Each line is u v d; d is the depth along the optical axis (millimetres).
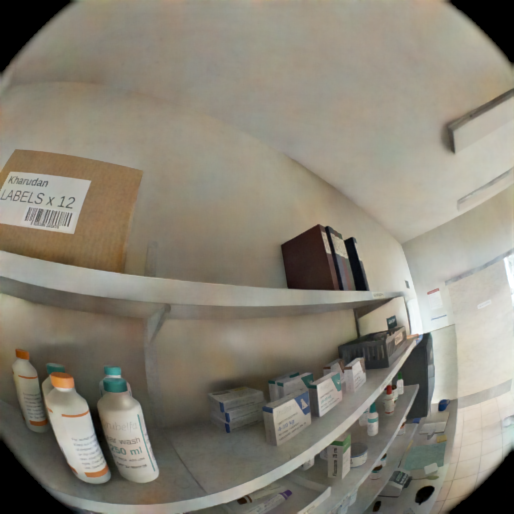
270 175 856
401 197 1496
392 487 275
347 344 705
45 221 130
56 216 142
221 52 468
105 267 173
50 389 101
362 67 512
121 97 475
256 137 919
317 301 319
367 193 1442
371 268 1260
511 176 759
